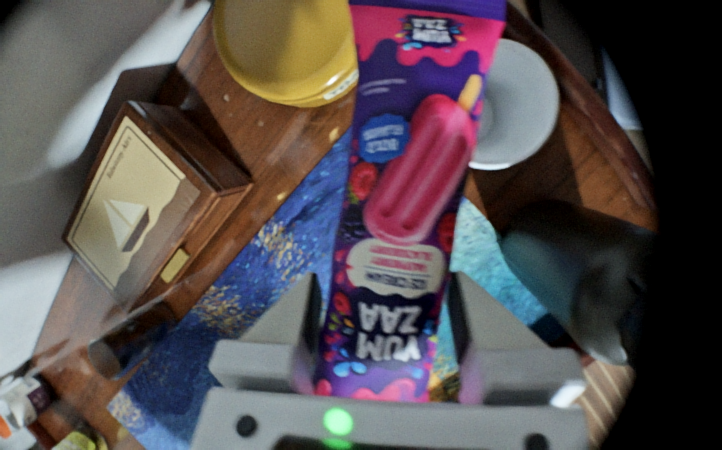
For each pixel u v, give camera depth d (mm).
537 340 88
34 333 499
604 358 134
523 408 73
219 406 90
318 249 306
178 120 283
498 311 99
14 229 295
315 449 69
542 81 155
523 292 259
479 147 225
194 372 406
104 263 298
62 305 462
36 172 267
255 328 114
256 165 303
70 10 182
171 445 472
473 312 101
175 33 273
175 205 254
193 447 83
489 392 81
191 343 393
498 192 246
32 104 214
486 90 221
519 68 166
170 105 313
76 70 224
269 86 220
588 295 133
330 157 279
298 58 210
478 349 91
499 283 263
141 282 289
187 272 365
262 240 322
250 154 302
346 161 276
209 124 306
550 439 65
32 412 505
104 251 294
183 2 251
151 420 469
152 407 458
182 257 271
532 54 148
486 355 85
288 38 209
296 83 214
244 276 341
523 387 77
